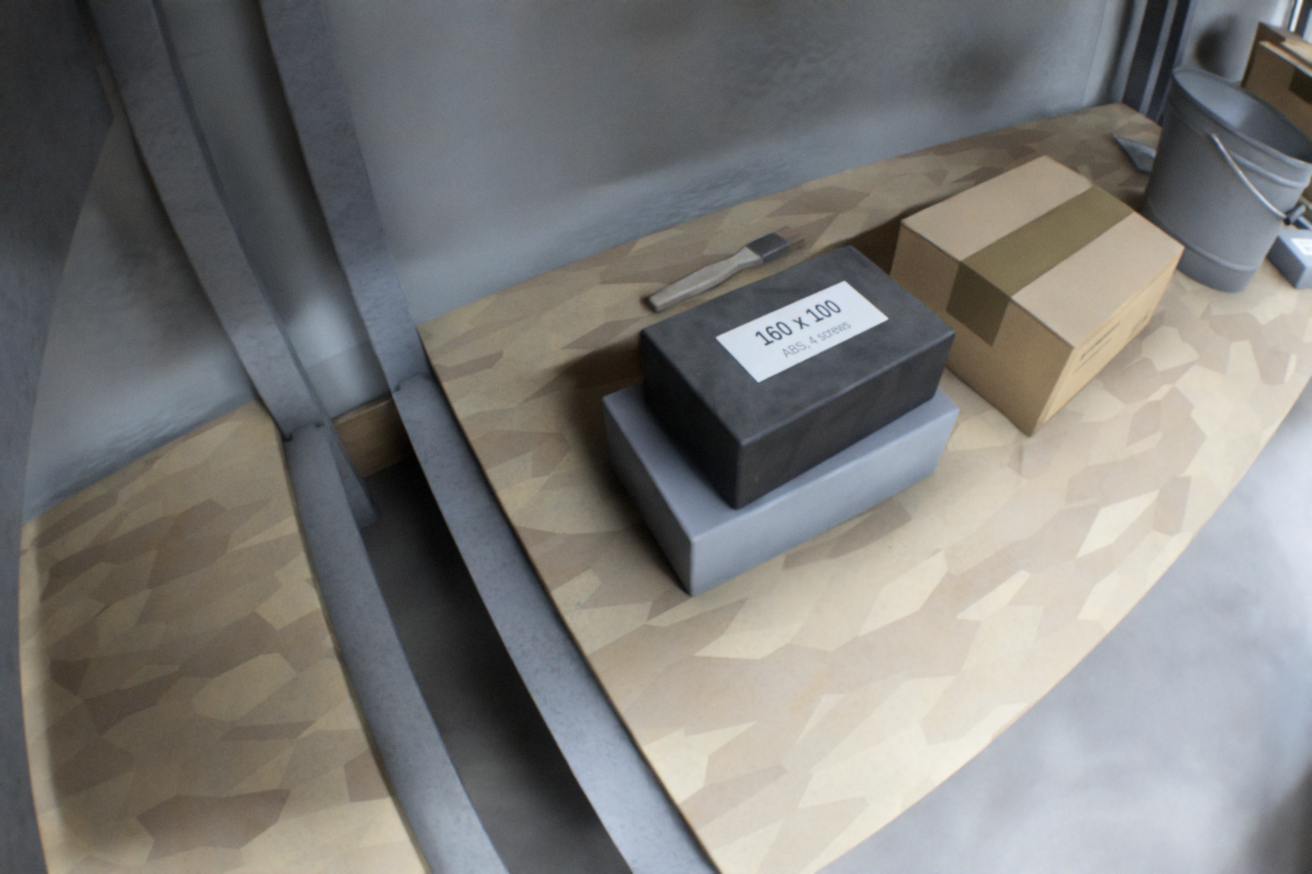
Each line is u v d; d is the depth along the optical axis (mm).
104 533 479
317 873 329
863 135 788
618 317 614
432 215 590
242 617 437
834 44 672
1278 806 437
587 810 522
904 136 824
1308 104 735
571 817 518
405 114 512
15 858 73
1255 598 589
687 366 395
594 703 424
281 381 532
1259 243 576
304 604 446
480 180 592
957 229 527
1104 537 459
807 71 683
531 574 483
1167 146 614
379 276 522
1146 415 531
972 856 475
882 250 669
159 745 370
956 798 510
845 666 415
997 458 509
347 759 378
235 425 551
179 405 561
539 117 578
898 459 452
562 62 551
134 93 321
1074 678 566
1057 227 533
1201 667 551
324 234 543
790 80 681
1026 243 517
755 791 369
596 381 568
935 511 482
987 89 837
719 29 599
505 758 550
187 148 369
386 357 577
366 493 679
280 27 353
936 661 412
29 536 473
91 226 410
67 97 235
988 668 406
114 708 383
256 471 519
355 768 375
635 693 410
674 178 700
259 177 476
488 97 540
